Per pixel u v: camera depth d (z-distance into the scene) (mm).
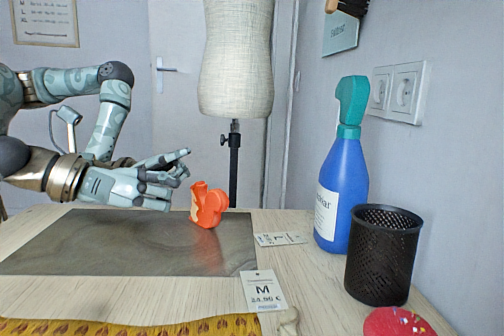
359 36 686
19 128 2355
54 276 406
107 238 507
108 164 620
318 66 1019
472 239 348
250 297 381
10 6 2147
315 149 1023
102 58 2274
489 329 322
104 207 633
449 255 384
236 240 522
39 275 406
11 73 674
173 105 2267
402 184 495
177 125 2302
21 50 2230
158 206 436
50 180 396
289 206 1448
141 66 2303
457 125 377
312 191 1044
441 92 408
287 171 1530
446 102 398
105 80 674
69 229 531
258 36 916
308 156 1115
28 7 2163
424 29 449
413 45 476
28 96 730
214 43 916
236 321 342
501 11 319
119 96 665
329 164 488
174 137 2322
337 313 364
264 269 445
